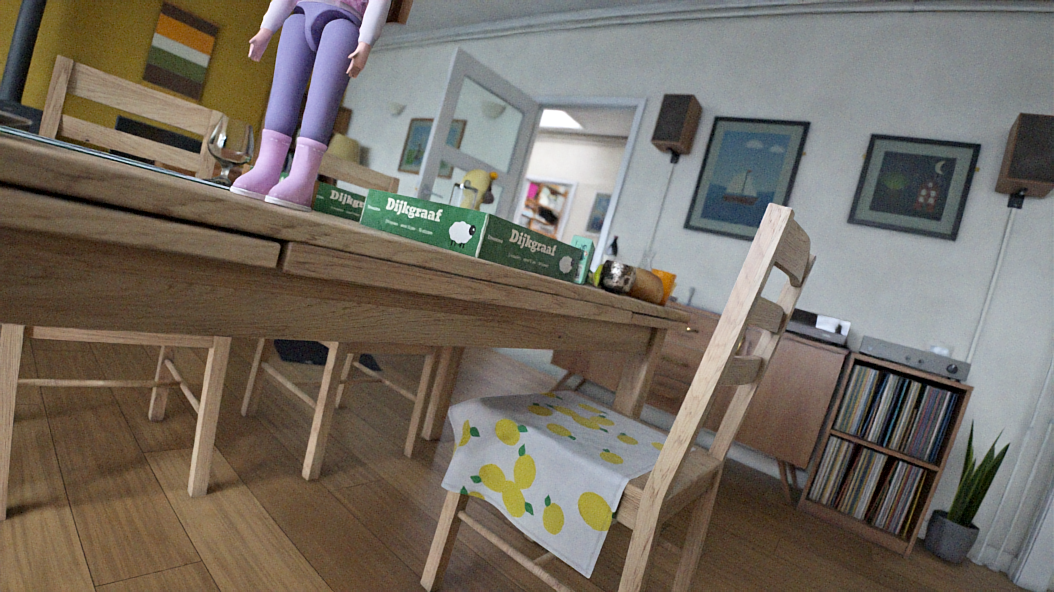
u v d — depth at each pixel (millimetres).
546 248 807
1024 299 1975
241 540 988
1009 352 1990
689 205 2955
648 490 757
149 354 1801
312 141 524
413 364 2817
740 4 2850
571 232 6716
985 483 1880
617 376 2675
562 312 811
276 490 1210
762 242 695
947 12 2234
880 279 2336
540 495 864
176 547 902
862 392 2048
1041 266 1946
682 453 732
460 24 4362
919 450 1896
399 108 4784
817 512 2069
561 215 10174
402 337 636
